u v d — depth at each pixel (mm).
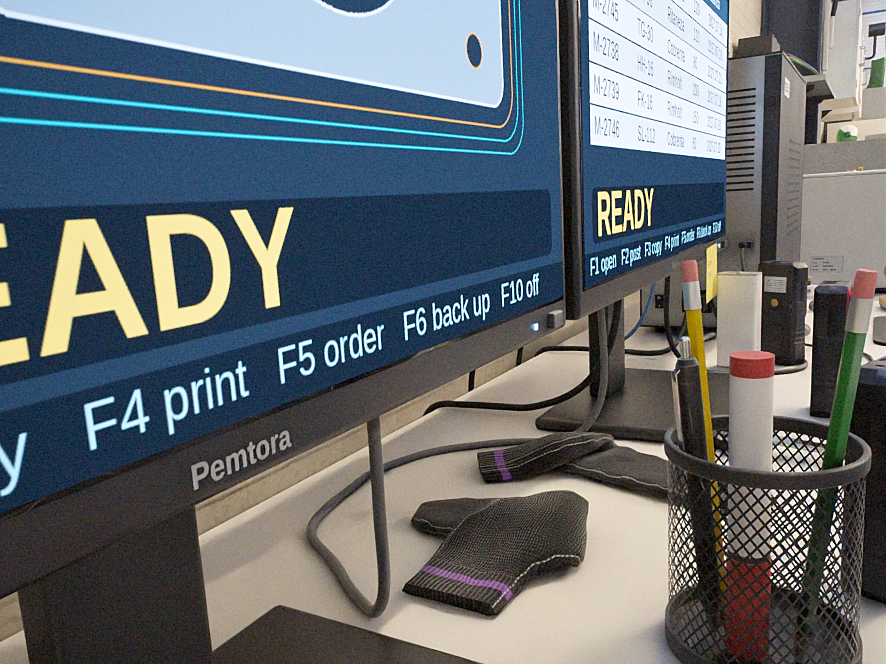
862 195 1457
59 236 163
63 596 231
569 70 439
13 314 155
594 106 468
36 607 232
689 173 717
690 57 698
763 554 296
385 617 383
